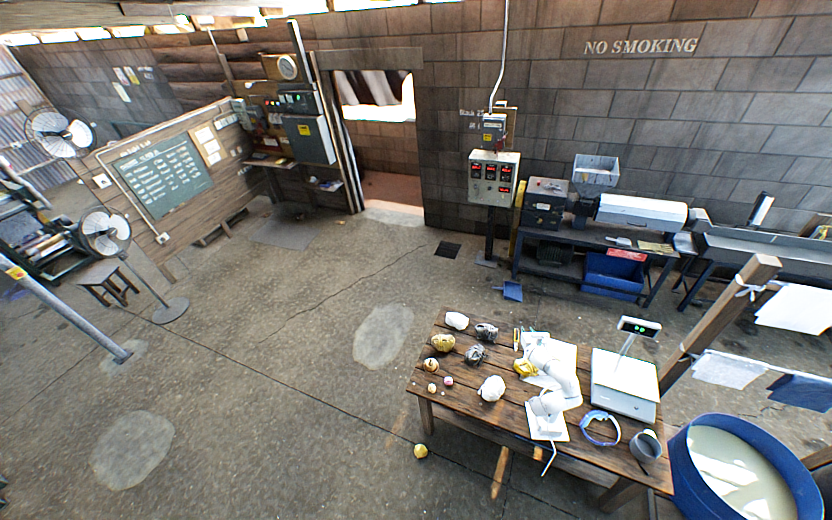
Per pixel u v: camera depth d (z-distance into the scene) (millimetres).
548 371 1525
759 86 2346
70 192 6592
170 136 3780
